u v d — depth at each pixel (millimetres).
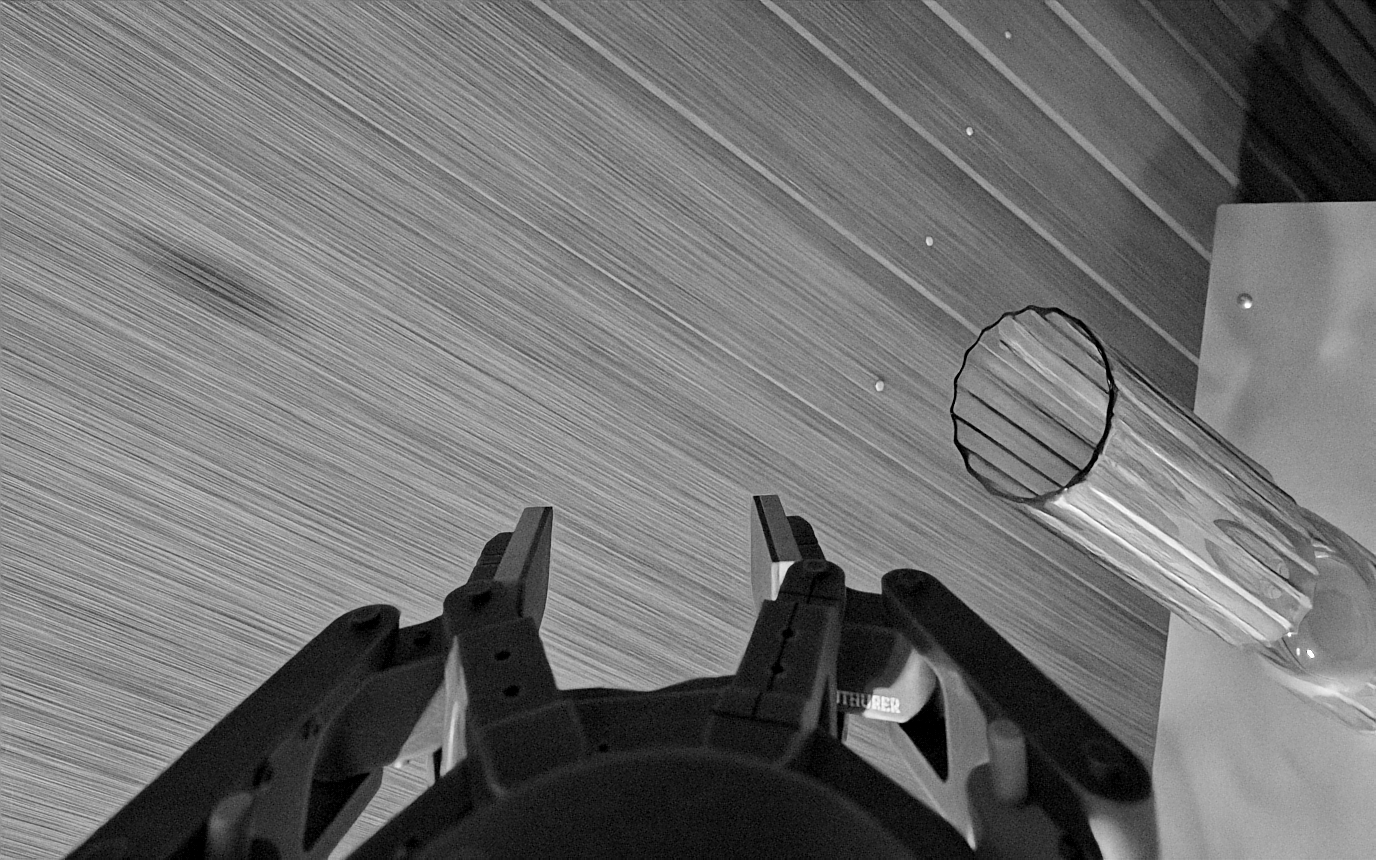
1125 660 489
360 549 296
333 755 115
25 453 254
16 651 244
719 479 378
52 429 260
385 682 120
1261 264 481
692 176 419
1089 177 609
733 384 400
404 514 308
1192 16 766
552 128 382
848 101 495
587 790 60
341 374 304
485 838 58
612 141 398
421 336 325
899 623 130
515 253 359
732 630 365
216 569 271
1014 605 454
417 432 312
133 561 260
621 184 393
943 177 522
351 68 337
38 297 269
